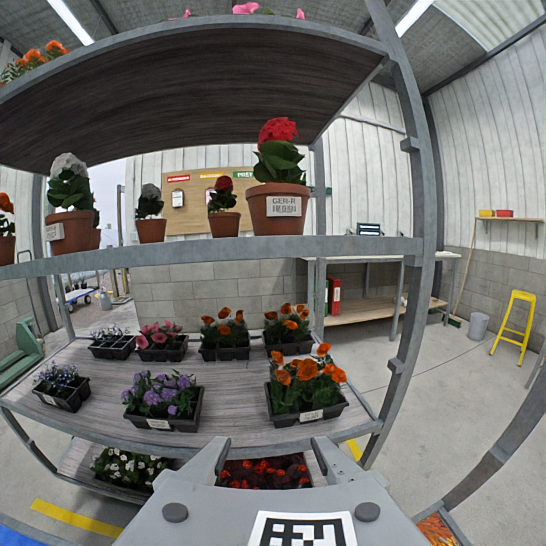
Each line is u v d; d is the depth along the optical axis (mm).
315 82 354
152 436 349
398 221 2358
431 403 980
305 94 408
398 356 361
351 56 247
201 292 2172
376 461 697
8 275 185
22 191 1240
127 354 669
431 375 1251
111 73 207
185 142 645
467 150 1645
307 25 183
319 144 732
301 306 796
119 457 479
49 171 483
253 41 222
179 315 2184
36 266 200
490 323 1638
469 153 1640
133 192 1821
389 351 1700
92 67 167
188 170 1872
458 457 530
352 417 423
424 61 1280
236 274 2190
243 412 464
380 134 2083
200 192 1942
